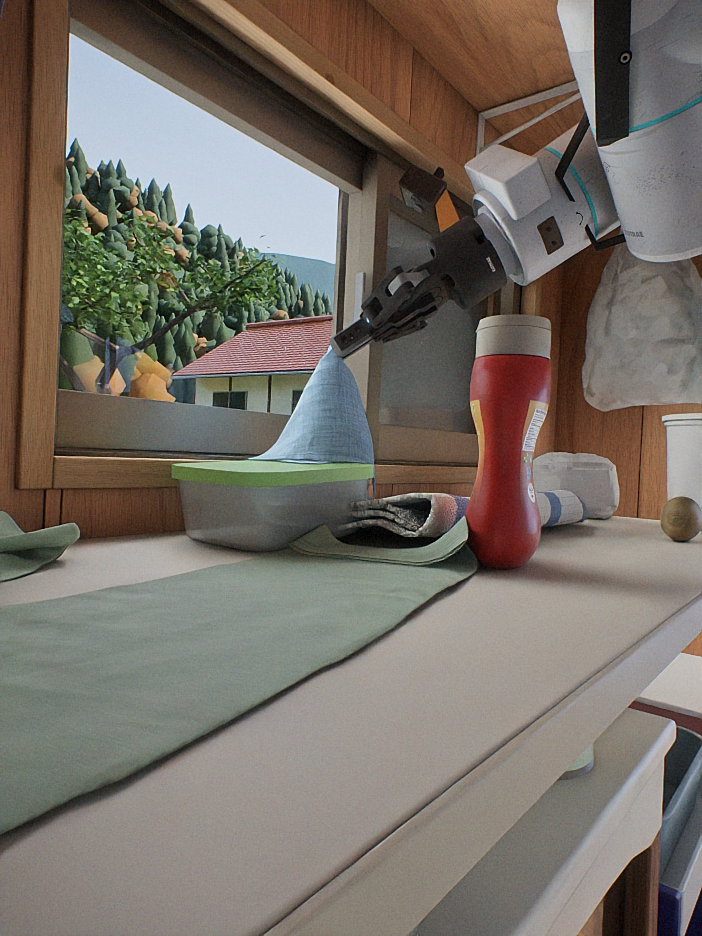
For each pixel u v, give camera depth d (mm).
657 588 411
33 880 113
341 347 622
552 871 272
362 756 163
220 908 108
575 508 756
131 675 205
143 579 365
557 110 924
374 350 847
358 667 230
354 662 236
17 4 455
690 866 514
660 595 389
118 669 210
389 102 807
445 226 610
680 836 622
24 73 460
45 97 466
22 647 228
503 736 179
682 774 696
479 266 580
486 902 251
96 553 444
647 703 821
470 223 584
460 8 767
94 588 337
